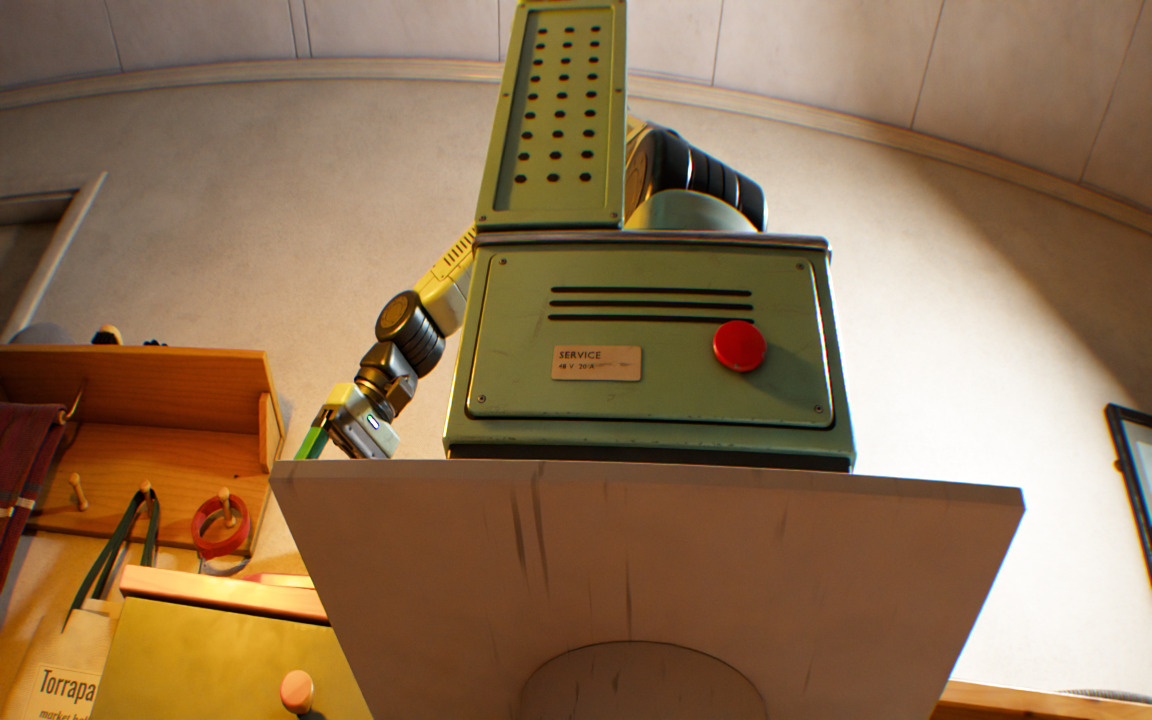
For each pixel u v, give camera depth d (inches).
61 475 63.22
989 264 72.37
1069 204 77.84
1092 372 66.17
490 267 22.42
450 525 16.33
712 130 80.99
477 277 22.48
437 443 63.56
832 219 74.64
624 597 17.10
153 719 32.61
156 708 32.81
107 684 33.35
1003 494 13.30
